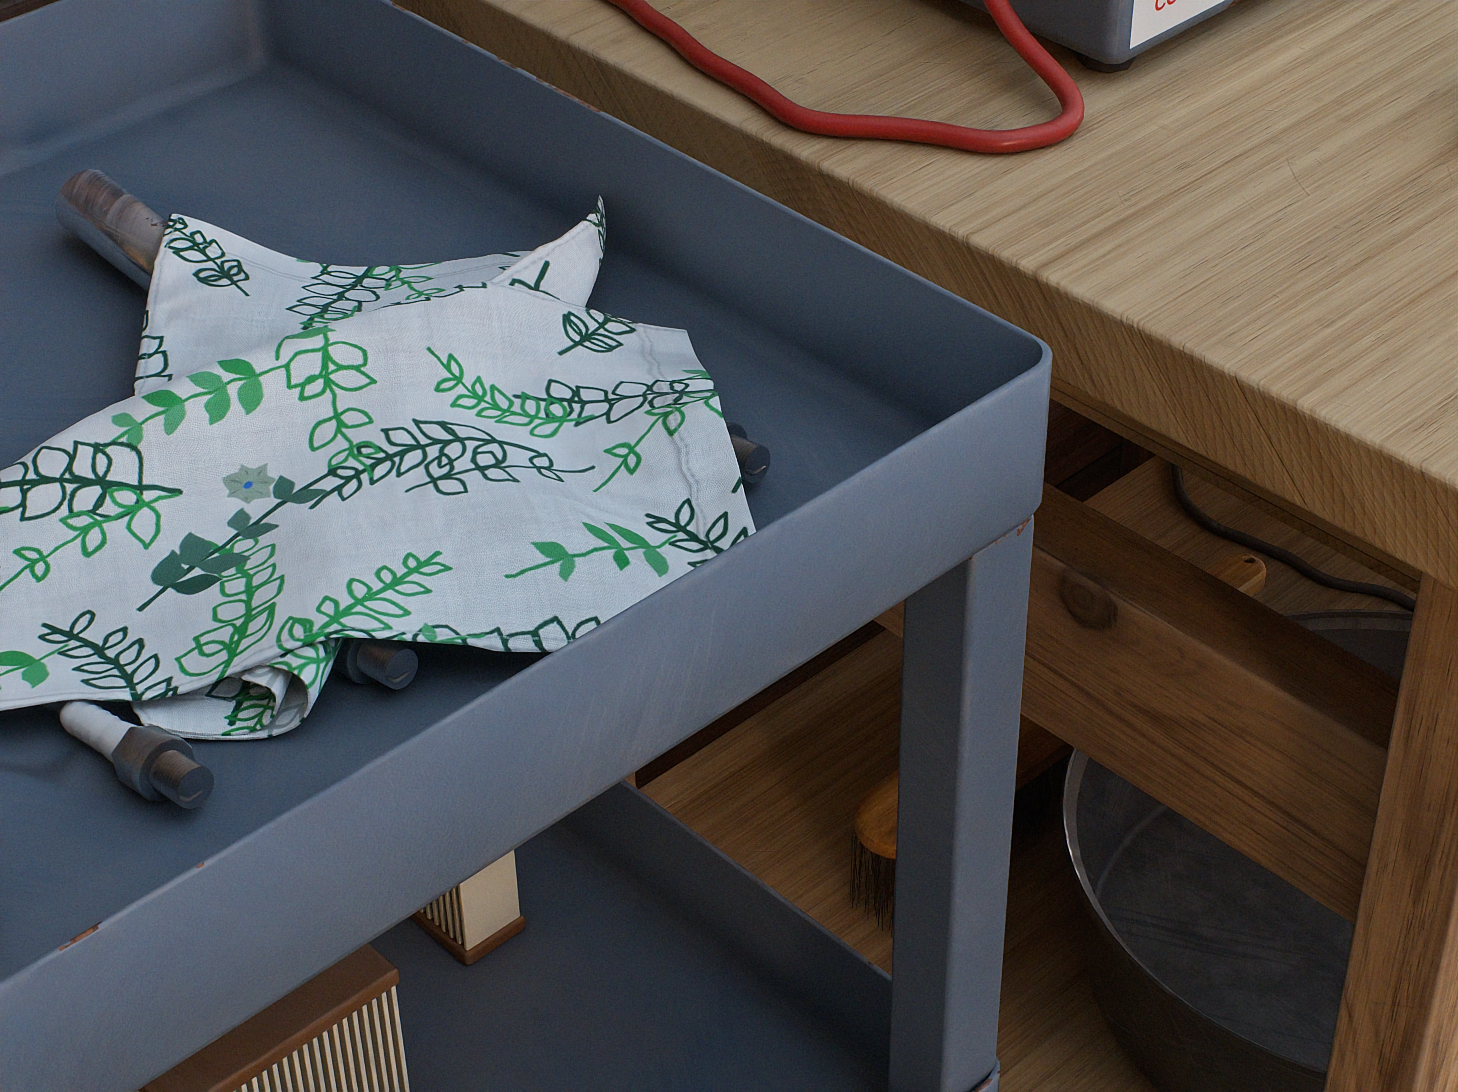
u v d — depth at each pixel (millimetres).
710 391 841
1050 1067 1337
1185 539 1680
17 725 744
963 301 808
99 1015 616
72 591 780
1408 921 936
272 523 797
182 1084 944
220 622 757
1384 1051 977
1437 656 868
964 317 809
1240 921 1410
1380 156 946
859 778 1509
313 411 829
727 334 897
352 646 744
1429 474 796
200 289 888
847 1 1050
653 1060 1059
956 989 930
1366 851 974
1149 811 1472
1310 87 988
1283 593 1636
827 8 1045
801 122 961
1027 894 1434
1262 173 938
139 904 610
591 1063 1058
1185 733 1021
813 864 1454
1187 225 910
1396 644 1466
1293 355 846
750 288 885
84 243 950
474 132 969
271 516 800
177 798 703
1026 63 1006
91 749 735
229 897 630
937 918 912
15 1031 599
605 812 1129
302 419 827
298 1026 965
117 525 799
